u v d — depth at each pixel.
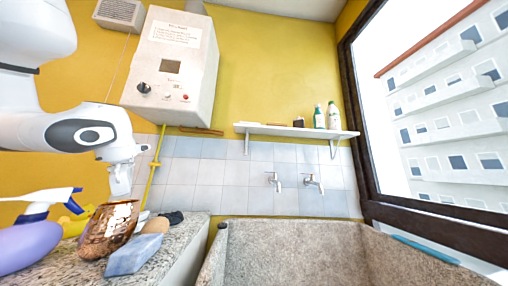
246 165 0.744
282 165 0.767
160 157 0.705
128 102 0.548
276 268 0.603
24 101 0.319
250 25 1.035
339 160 0.816
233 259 0.593
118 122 0.393
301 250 0.632
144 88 0.556
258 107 0.859
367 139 0.774
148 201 0.648
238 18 1.038
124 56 0.843
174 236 0.404
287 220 0.665
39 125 0.284
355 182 0.790
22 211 0.606
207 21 0.706
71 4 0.892
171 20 0.679
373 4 0.808
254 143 0.783
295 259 0.620
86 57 0.813
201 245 0.551
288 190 0.734
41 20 0.259
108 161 0.401
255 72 0.929
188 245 0.411
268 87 0.909
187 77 0.608
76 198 0.632
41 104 0.721
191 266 0.455
